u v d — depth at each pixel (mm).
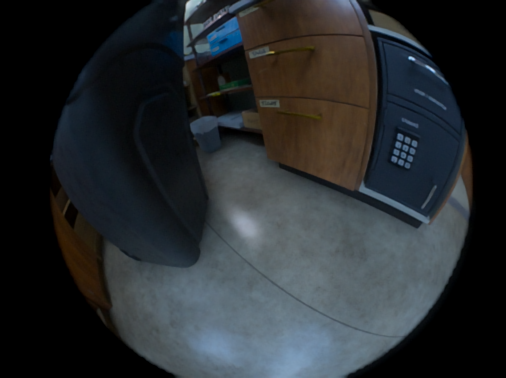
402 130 254
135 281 407
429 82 90
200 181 680
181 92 432
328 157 503
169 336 225
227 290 407
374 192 451
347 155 439
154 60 216
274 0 161
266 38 328
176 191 423
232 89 812
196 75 1009
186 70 918
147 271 461
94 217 224
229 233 592
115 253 528
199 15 482
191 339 239
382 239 410
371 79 242
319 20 185
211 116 1112
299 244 502
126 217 228
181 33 270
